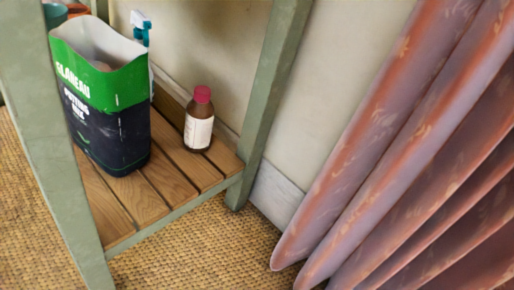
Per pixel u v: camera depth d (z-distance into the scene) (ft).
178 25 2.819
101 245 1.616
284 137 2.401
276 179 2.599
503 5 0.823
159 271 2.306
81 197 1.284
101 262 1.710
